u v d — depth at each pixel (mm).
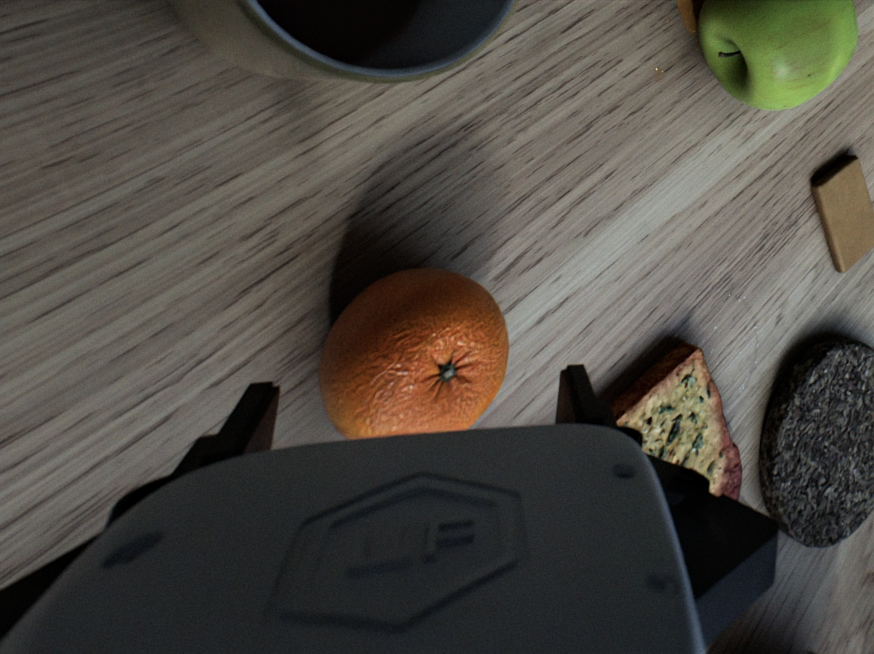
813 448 445
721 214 422
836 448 458
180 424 266
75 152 250
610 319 374
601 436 187
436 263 320
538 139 351
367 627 127
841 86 492
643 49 391
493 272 336
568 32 363
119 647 130
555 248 356
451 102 326
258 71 268
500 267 338
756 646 431
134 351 259
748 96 385
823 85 383
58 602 141
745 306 432
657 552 150
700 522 197
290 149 287
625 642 127
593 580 139
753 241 438
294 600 131
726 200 425
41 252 247
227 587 136
